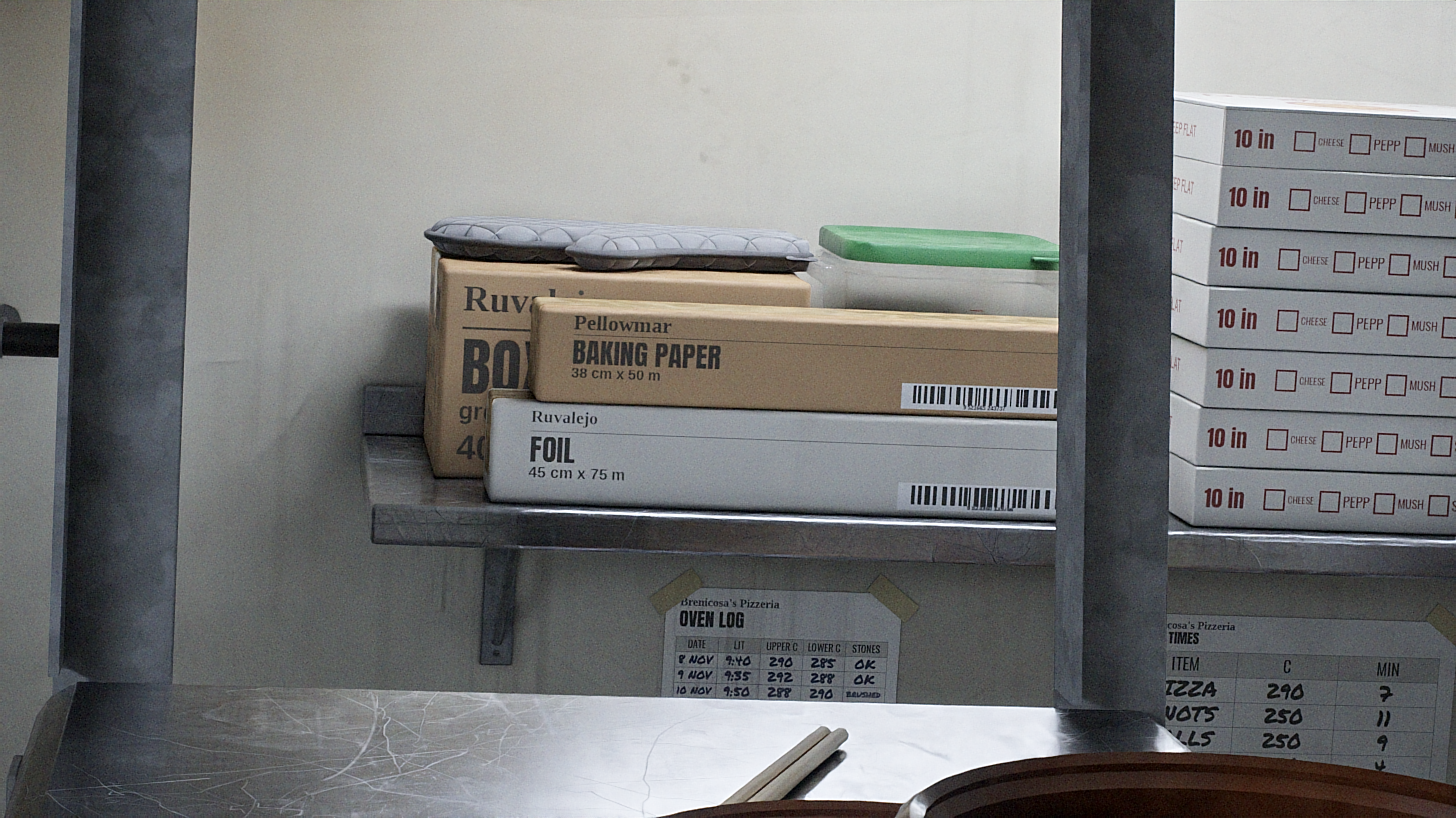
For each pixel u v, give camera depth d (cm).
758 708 96.6
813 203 277.2
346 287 273.4
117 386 95.4
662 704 96.4
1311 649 287.8
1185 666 286.6
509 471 242.9
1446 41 282.1
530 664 279.5
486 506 241.4
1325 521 251.3
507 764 88.1
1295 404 249.8
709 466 244.7
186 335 272.3
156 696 93.7
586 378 242.7
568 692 280.2
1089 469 99.4
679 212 276.0
